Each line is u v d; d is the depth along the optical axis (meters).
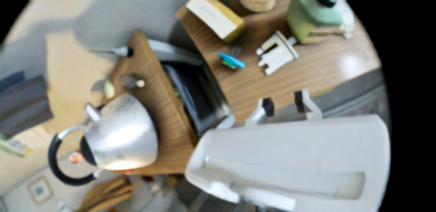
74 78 0.253
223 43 0.198
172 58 0.386
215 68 0.230
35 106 0.130
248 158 0.090
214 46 0.210
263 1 0.090
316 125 0.052
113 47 0.254
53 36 0.086
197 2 0.146
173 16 0.242
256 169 0.081
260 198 0.053
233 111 0.244
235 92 0.227
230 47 0.194
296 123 0.068
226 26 0.147
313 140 0.051
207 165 0.128
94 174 0.252
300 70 0.136
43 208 0.475
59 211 0.623
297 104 0.084
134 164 0.281
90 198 0.926
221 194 0.088
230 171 0.100
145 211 1.395
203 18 0.159
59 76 0.195
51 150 0.142
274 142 0.077
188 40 0.399
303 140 0.057
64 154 0.839
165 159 0.344
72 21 0.095
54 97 0.241
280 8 0.099
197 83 0.576
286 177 0.058
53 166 0.147
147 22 0.228
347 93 0.319
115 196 1.094
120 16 0.166
